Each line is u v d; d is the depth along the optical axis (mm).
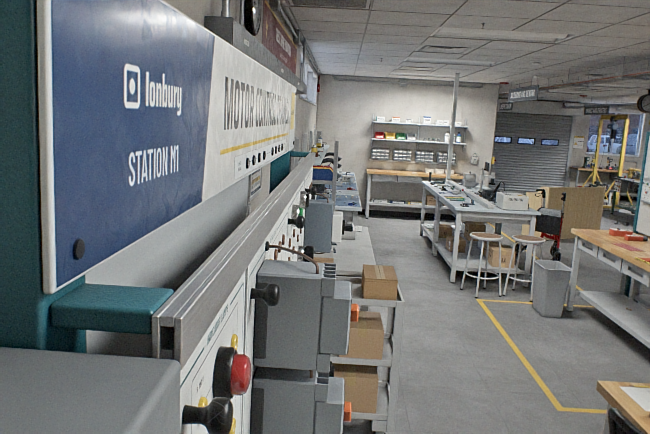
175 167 358
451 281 6815
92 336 466
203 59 411
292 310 434
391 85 10973
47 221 206
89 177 235
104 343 491
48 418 165
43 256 208
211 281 261
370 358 3226
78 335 244
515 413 3771
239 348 380
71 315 216
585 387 4206
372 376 3251
